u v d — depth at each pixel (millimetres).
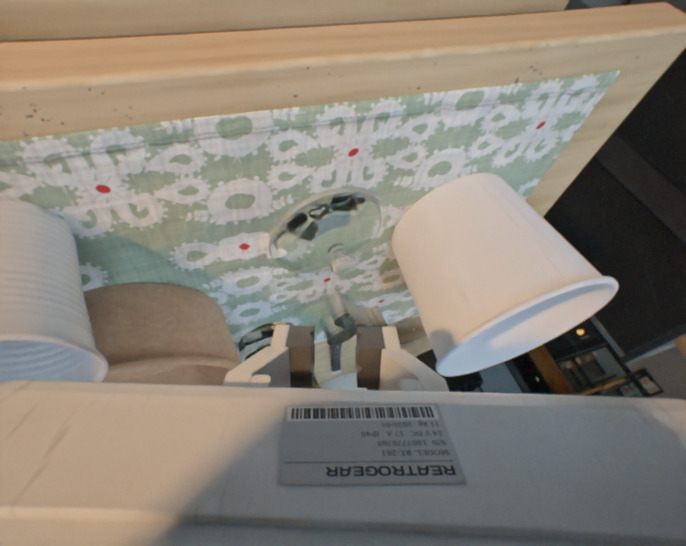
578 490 80
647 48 225
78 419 98
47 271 160
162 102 161
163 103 162
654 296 1468
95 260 220
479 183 259
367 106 194
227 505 78
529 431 94
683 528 74
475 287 227
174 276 254
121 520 78
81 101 151
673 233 1366
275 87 172
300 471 84
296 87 175
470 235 240
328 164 218
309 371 145
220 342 257
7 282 146
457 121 222
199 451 89
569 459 87
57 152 163
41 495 80
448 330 237
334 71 175
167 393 106
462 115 219
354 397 105
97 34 191
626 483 82
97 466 86
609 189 1537
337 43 177
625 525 74
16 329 135
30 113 149
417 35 189
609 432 93
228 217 226
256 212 230
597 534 73
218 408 101
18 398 104
